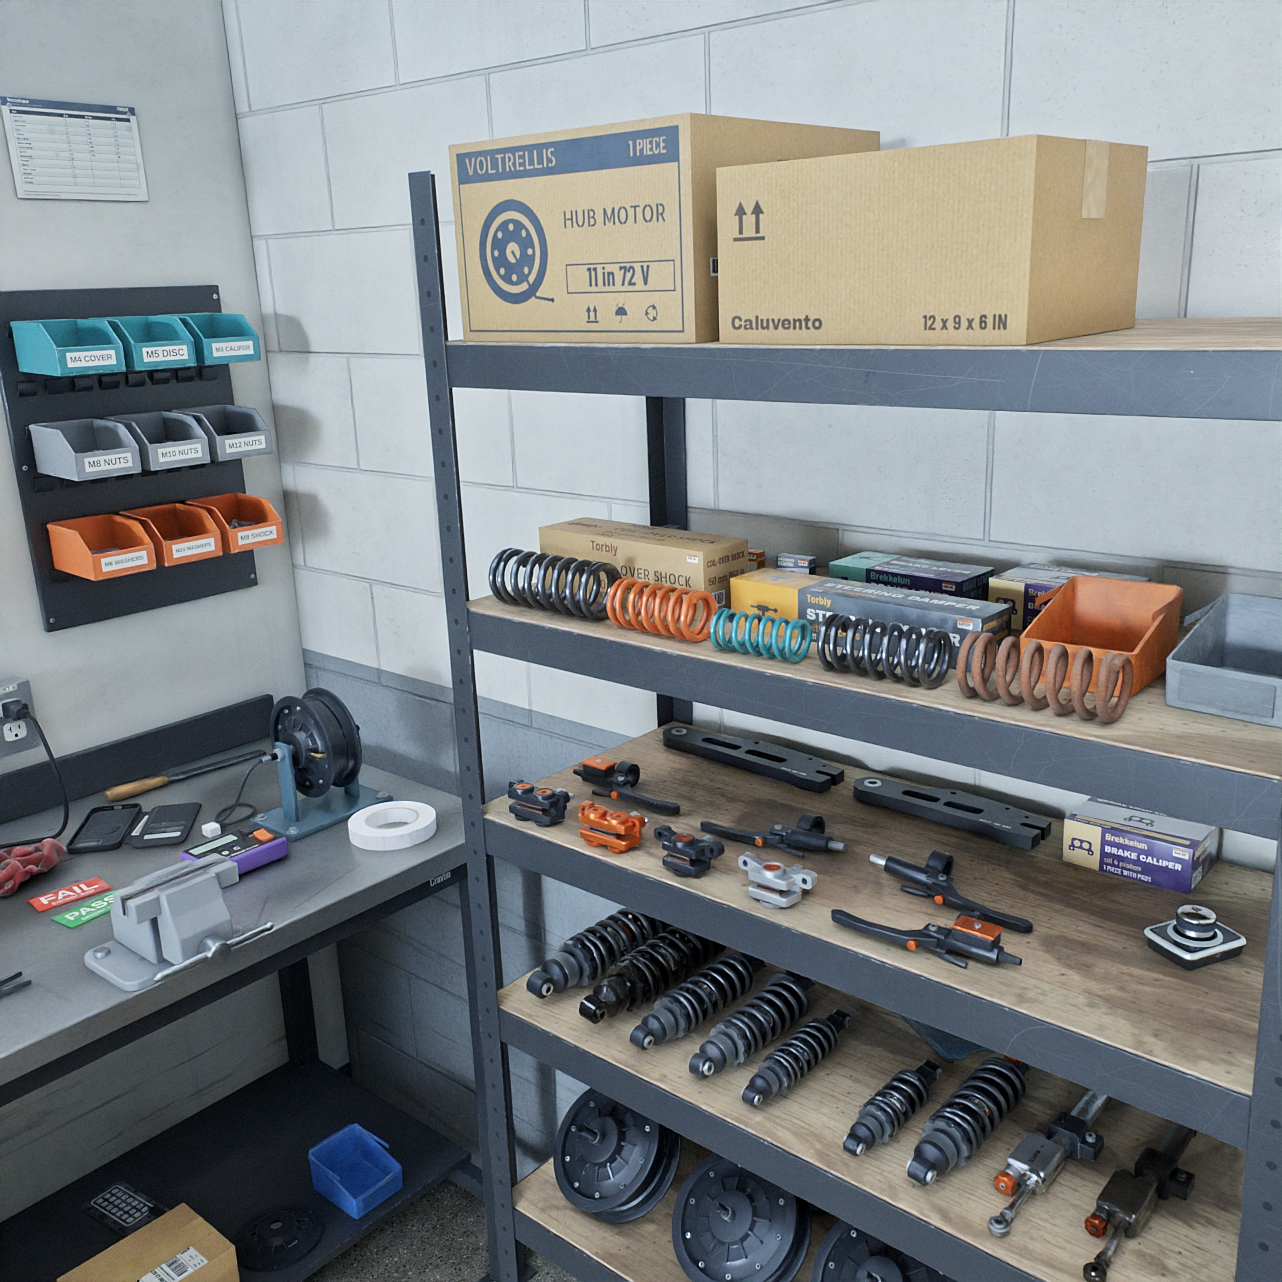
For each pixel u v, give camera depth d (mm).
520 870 2258
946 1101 1379
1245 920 1287
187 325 2139
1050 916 1306
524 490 2021
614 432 1866
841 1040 1573
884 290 1080
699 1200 1639
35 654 2153
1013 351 1003
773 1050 1558
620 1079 1539
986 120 1401
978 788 1605
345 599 2415
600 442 1889
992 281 1018
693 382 1216
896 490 1581
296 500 2443
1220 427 1318
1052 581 1332
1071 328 1073
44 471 2069
